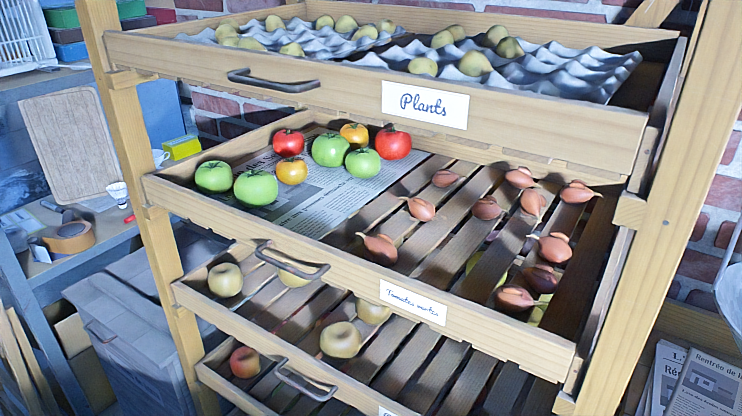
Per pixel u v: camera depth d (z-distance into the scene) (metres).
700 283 0.823
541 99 0.350
